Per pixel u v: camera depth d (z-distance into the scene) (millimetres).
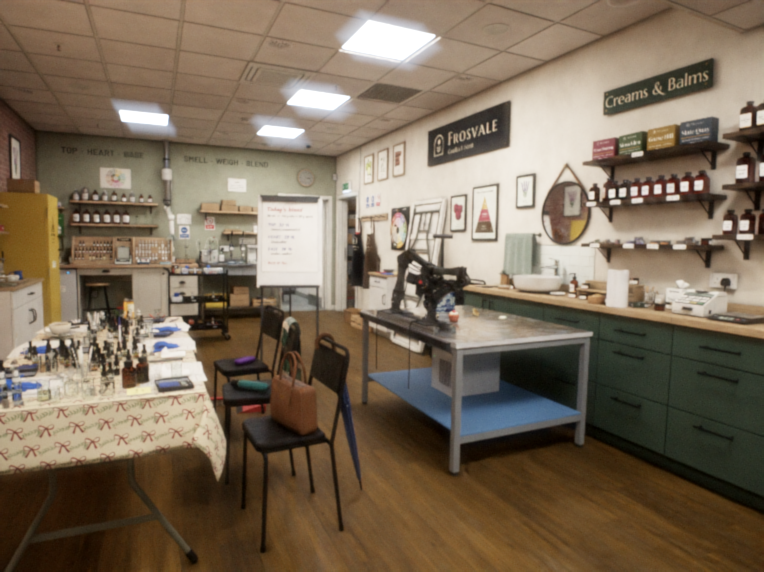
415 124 6272
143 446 1650
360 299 8061
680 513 2305
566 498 2447
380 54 4081
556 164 4088
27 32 3634
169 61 4258
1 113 5433
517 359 3838
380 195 7276
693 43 3005
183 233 7975
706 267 2967
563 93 3997
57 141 7133
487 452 2991
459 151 5323
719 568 1897
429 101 5395
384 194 7153
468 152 5171
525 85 4406
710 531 2153
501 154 4735
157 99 5430
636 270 3420
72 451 1562
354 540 2078
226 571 1859
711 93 2916
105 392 1689
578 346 3276
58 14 3342
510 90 4593
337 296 9032
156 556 1935
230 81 4797
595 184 3538
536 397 3347
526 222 4436
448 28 3552
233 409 3680
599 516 2282
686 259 3088
